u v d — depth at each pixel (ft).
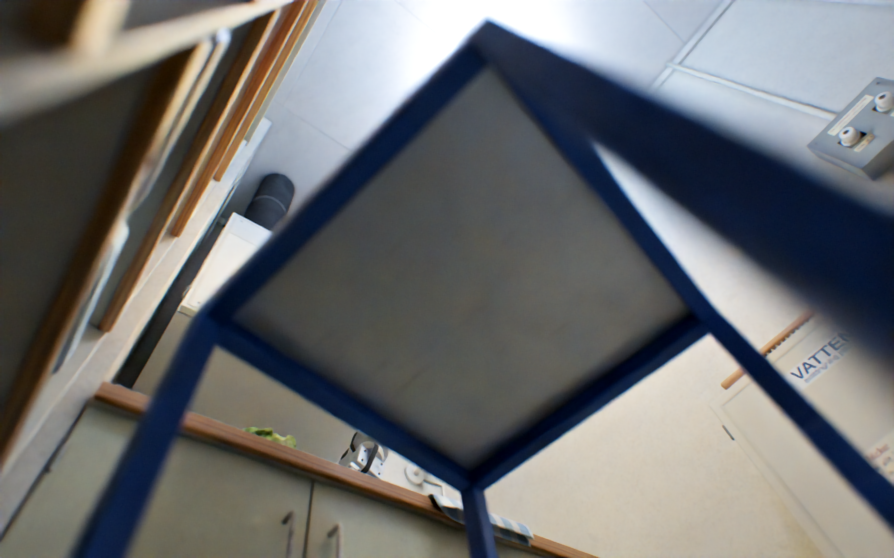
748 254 0.383
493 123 1.663
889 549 2.735
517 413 2.357
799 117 5.133
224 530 2.461
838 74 4.994
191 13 1.107
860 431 3.088
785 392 1.721
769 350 3.980
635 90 0.637
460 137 1.672
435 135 1.658
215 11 1.246
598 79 0.729
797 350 3.616
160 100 1.248
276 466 2.924
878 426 3.027
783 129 5.226
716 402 3.928
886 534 2.773
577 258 1.969
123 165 1.314
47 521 2.055
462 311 2.025
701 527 4.039
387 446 2.236
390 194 1.740
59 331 1.530
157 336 5.325
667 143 0.525
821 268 0.330
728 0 6.964
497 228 1.858
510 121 1.666
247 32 2.190
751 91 5.737
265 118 7.084
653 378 5.090
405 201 1.759
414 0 6.593
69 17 0.596
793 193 0.380
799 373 3.531
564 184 1.805
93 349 2.693
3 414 1.655
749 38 6.313
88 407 2.509
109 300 2.738
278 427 4.792
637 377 2.221
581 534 4.919
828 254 0.332
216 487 2.600
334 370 2.091
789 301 0.380
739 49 6.369
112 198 1.352
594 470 5.150
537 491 5.648
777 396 1.731
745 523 3.795
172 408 1.444
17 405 1.644
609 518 4.751
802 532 3.481
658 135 0.544
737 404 3.786
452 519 3.377
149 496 1.233
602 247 1.958
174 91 1.242
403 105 1.588
